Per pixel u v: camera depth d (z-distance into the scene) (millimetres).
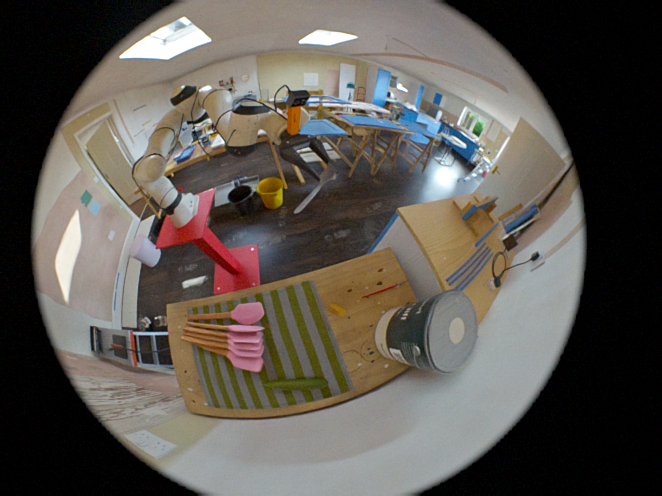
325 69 2963
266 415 242
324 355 354
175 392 326
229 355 314
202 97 299
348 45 1518
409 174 2178
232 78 2490
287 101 249
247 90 3076
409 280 519
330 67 2904
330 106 2201
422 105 4226
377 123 1396
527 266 195
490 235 457
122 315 863
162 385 355
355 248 1433
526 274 177
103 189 769
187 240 568
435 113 2441
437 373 212
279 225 1564
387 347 296
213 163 2332
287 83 3239
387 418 150
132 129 1074
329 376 320
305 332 389
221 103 330
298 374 324
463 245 424
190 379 270
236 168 2164
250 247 1417
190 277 1245
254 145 401
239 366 294
